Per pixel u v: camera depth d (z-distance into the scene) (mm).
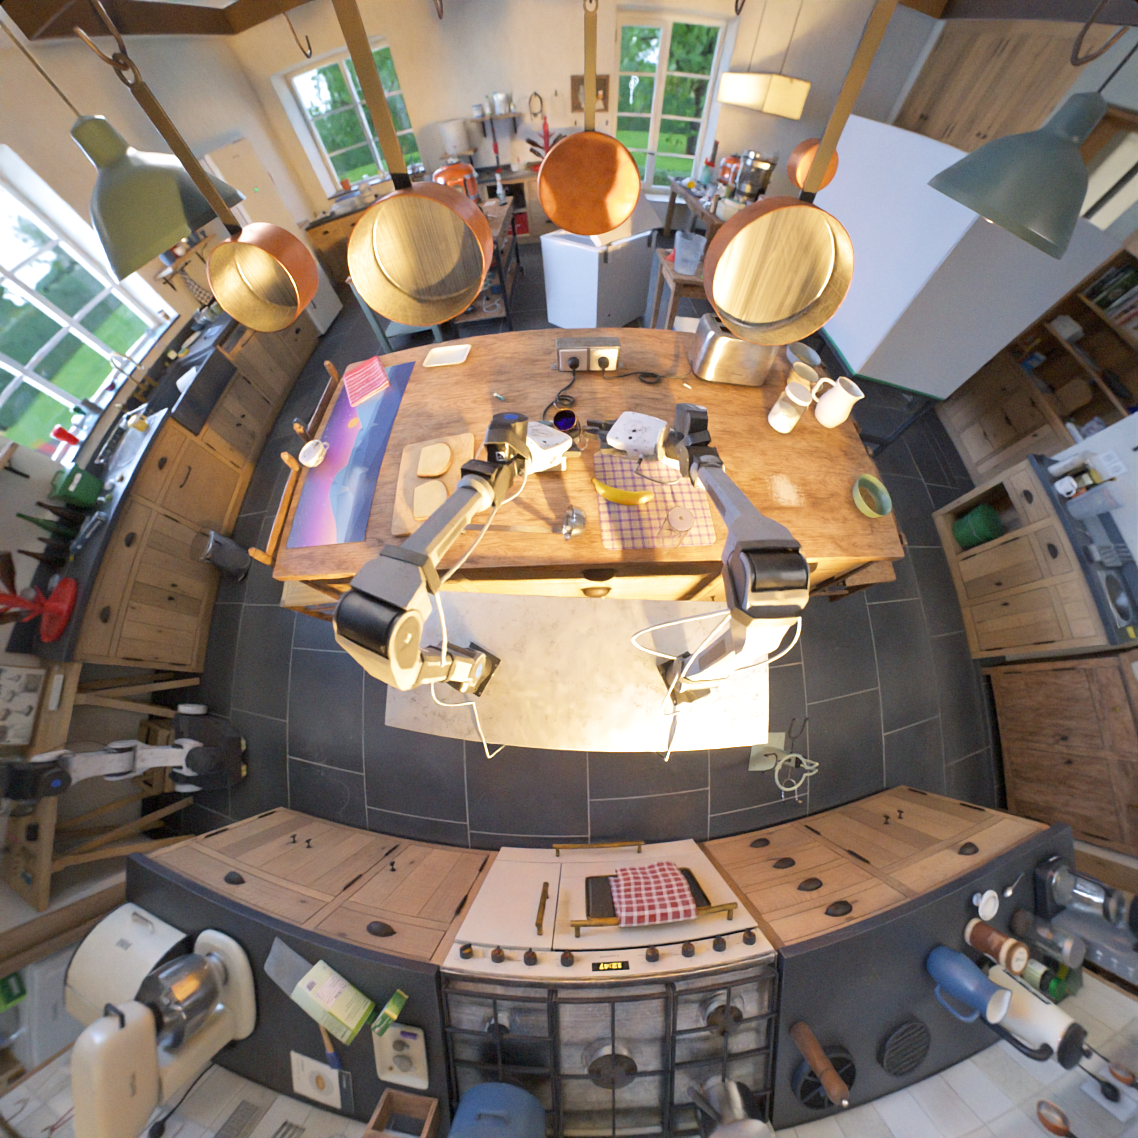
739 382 945
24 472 729
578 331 1067
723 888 818
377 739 1508
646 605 735
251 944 471
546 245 1723
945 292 739
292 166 1879
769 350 806
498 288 2319
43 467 812
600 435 651
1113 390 816
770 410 937
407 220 283
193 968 349
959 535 1619
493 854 1223
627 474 860
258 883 664
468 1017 468
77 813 817
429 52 1289
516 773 1460
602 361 918
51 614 811
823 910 603
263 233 225
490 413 945
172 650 1360
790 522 812
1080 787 727
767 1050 377
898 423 2102
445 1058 403
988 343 862
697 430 526
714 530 809
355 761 1467
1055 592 942
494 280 1990
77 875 646
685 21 1201
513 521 830
